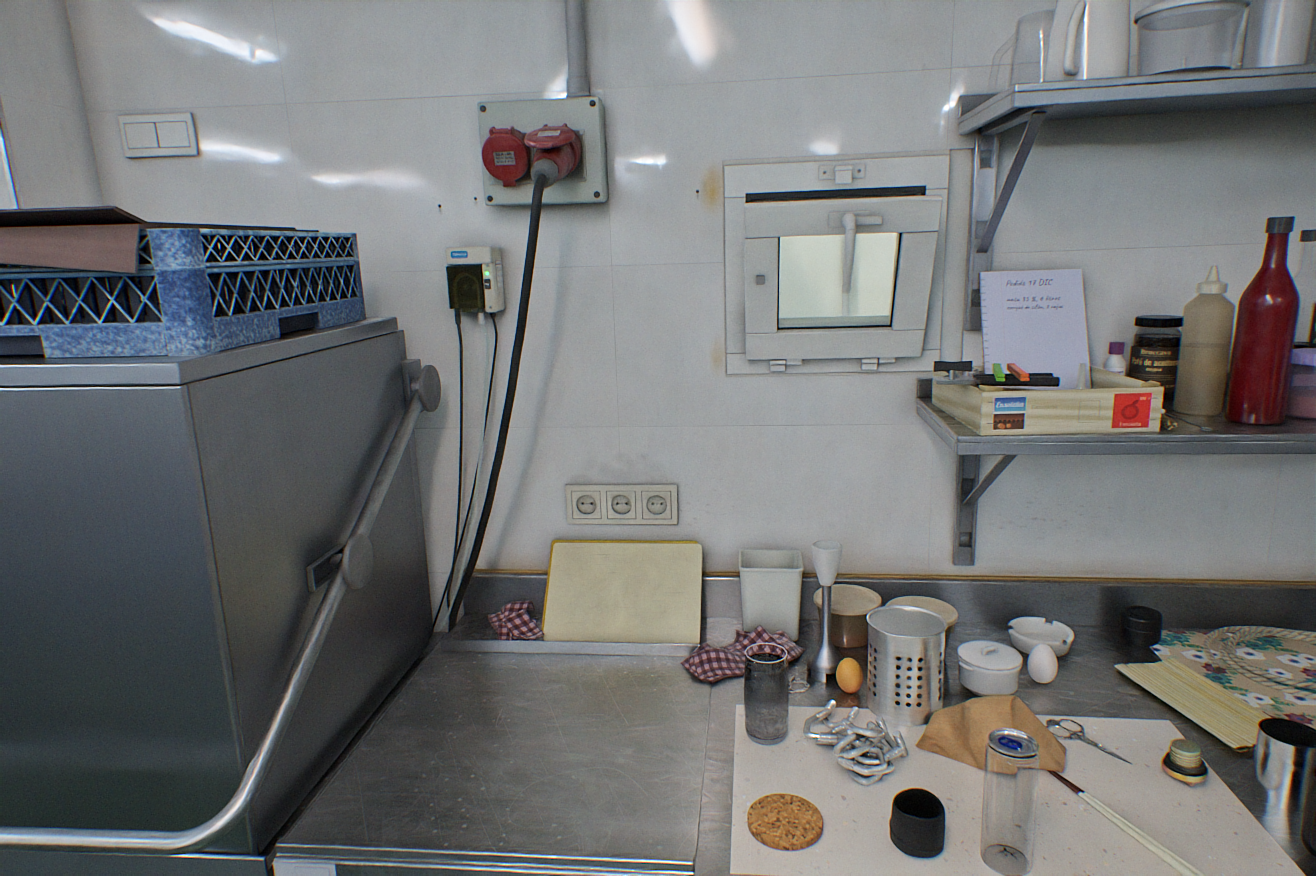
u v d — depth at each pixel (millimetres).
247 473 1070
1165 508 1581
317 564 1221
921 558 1654
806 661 1516
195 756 1059
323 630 1186
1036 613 1629
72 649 1043
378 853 1059
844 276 1413
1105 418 1248
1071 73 1148
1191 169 1448
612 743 1282
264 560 1106
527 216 1588
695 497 1677
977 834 1071
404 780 1212
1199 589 1584
